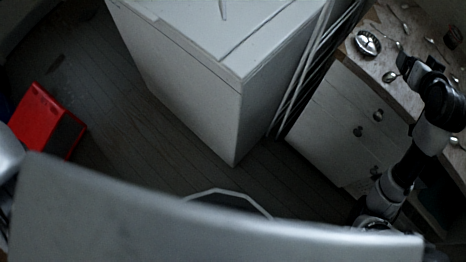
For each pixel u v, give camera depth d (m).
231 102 0.647
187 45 0.574
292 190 1.334
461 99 0.256
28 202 0.121
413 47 0.598
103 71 1.565
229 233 0.122
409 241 0.118
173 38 0.602
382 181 0.426
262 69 0.558
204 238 0.121
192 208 0.128
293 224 0.130
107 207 0.124
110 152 1.384
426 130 0.312
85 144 1.396
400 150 0.678
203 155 1.391
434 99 0.290
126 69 1.567
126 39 0.976
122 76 1.550
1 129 0.188
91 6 1.798
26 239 0.113
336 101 0.779
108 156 1.376
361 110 0.711
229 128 0.835
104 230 0.120
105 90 1.516
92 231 0.119
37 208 0.121
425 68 0.332
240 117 0.705
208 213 0.127
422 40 0.614
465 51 0.617
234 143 0.932
